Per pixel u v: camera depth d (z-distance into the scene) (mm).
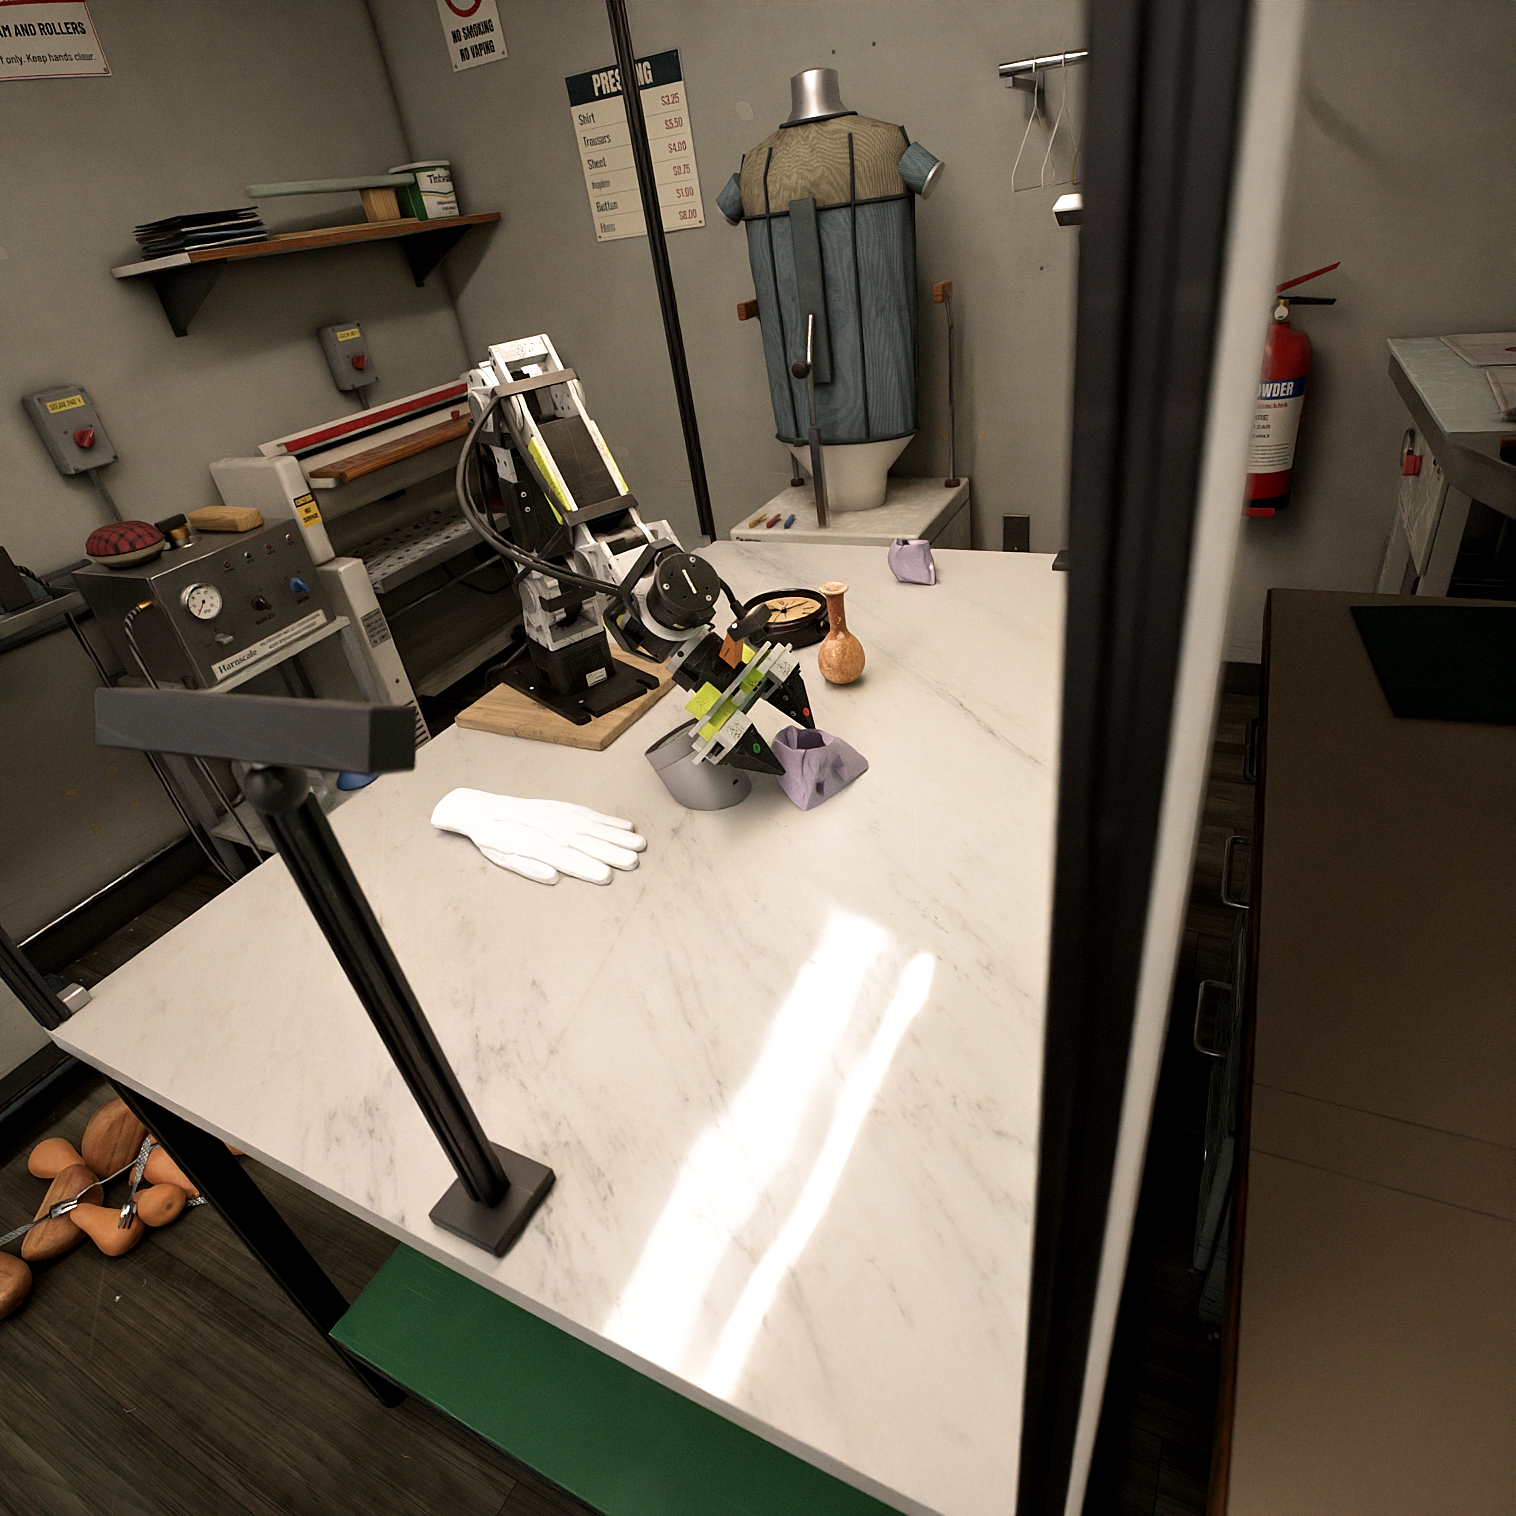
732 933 776
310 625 2101
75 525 2004
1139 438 137
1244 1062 532
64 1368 1291
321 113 2385
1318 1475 355
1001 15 1866
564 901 843
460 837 957
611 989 738
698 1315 509
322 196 2423
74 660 2039
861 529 2137
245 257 2165
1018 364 2227
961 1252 519
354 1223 1440
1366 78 1668
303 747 363
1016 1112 592
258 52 2212
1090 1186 233
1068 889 184
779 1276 522
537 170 2507
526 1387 991
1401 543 1890
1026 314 2158
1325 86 1701
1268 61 104
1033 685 1066
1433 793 702
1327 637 935
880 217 1869
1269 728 809
